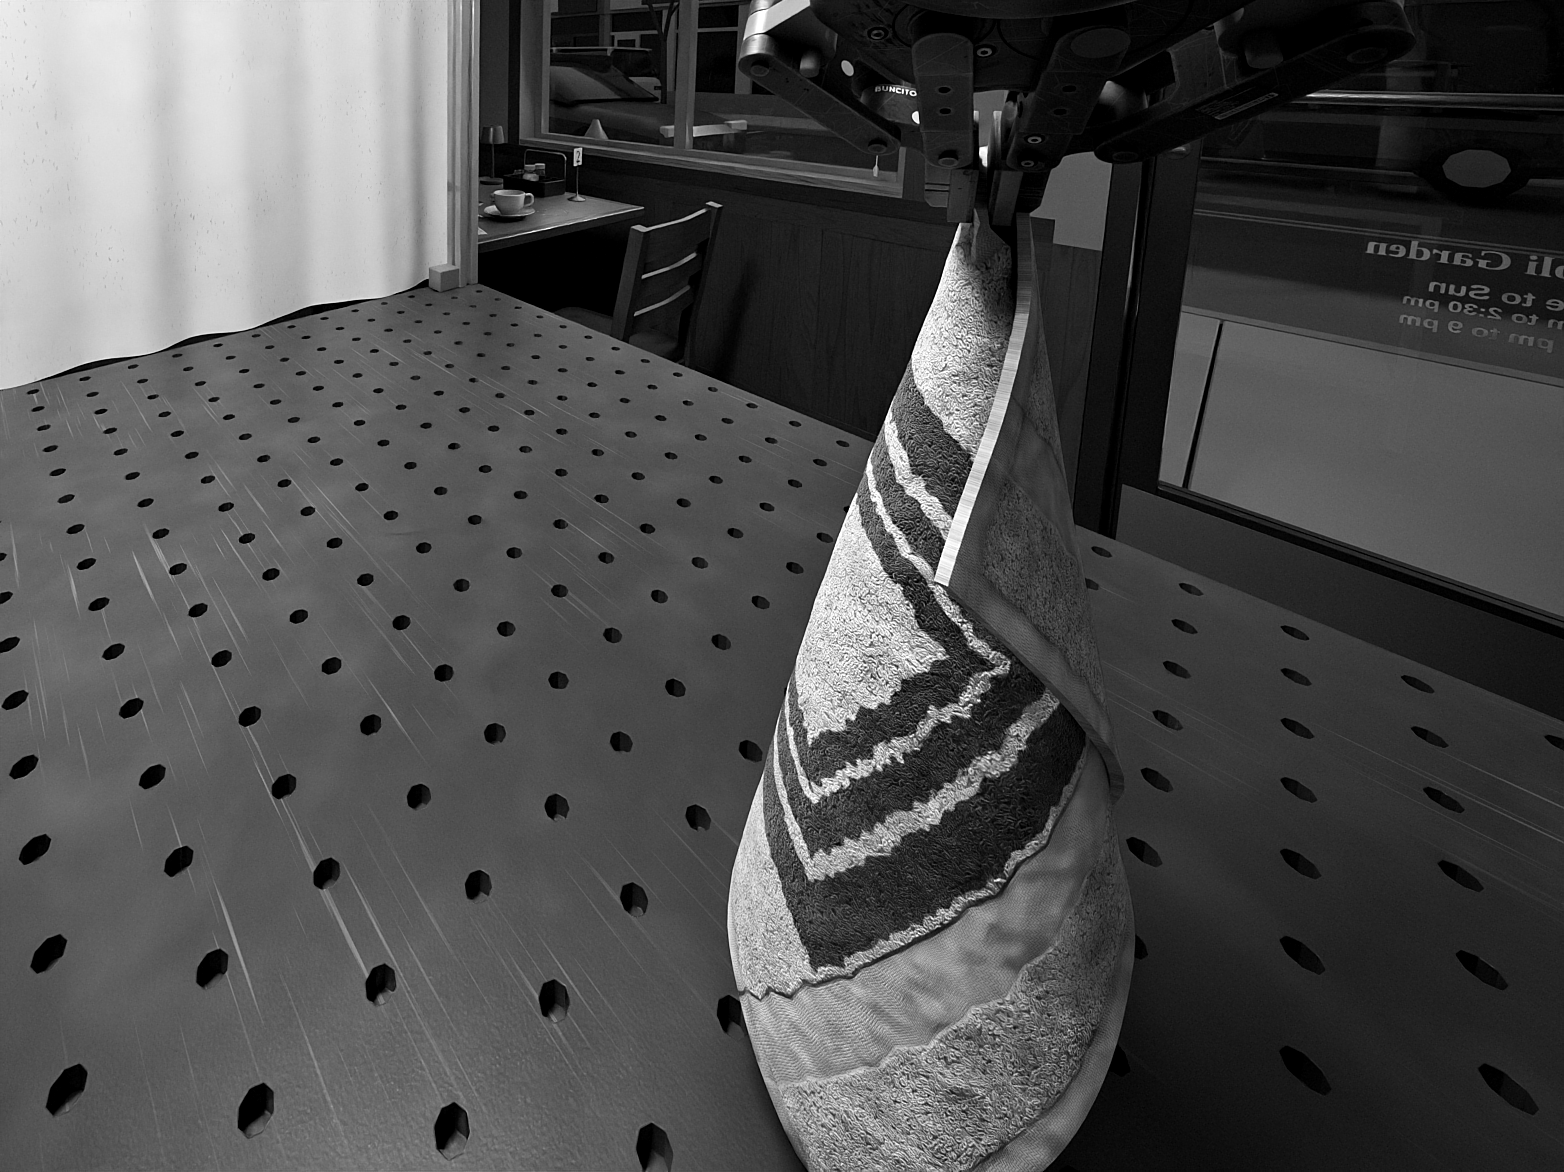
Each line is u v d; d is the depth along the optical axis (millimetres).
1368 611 1258
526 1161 231
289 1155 232
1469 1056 259
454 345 910
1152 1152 235
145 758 364
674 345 1722
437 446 667
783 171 2007
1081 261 1477
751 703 400
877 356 1816
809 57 185
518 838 328
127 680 410
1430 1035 264
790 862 233
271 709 392
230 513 564
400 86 1095
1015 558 183
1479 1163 233
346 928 293
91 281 840
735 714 393
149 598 473
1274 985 278
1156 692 410
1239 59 146
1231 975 281
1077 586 200
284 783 357
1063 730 198
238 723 384
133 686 406
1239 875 316
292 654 429
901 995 206
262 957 283
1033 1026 194
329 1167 229
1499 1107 246
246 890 306
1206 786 356
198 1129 237
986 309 213
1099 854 199
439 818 336
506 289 2997
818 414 1948
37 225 784
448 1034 261
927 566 210
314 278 1053
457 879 311
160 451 653
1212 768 365
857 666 221
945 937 201
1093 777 201
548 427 705
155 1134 236
